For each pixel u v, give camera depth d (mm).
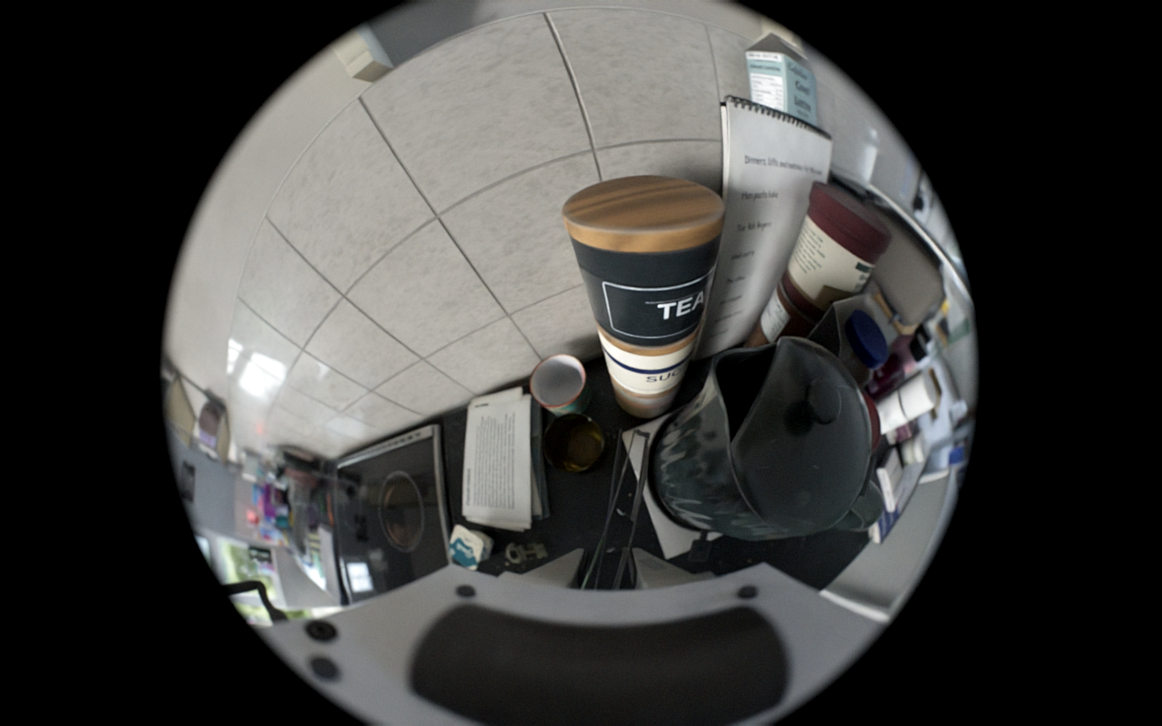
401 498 368
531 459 339
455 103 74
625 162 153
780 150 75
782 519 62
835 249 91
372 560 302
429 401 402
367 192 105
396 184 114
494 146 119
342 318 192
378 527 345
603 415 364
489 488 325
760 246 172
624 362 210
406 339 263
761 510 70
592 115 109
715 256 108
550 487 331
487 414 390
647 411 309
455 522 335
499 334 313
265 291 94
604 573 246
